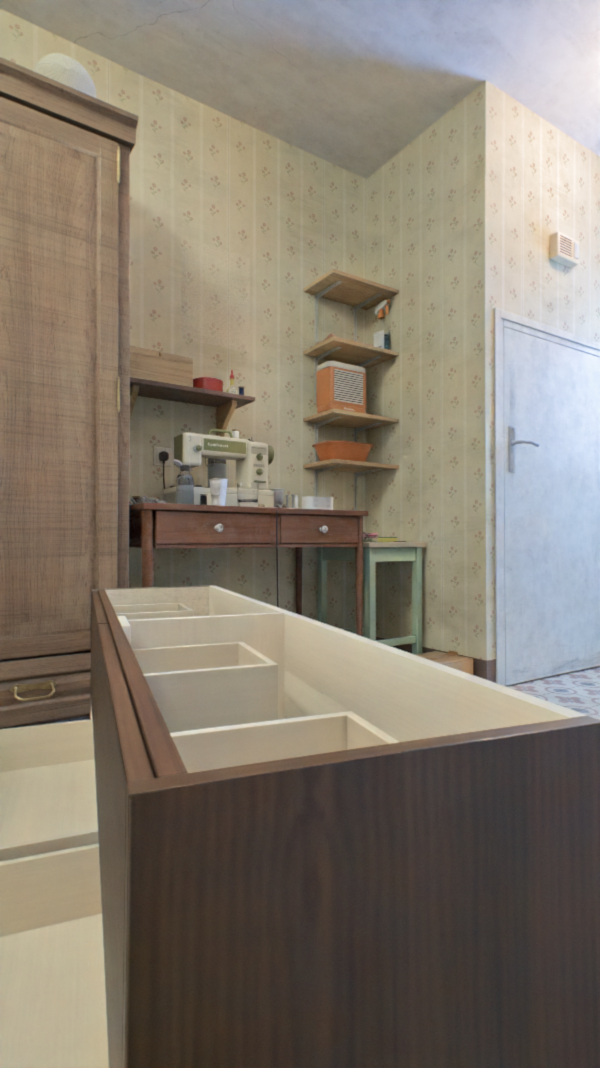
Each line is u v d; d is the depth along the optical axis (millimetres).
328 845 339
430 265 2657
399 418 2818
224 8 2092
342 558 2603
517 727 406
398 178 2845
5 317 1625
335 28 2171
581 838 409
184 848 309
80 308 1737
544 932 395
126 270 1835
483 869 378
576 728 409
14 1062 646
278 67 2344
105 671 600
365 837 348
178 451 2156
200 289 2516
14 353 1636
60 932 853
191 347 2488
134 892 299
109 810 486
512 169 2504
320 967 336
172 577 2424
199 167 2523
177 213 2463
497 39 2221
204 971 312
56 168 1707
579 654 2740
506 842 385
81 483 1730
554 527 2645
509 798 387
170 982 305
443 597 2567
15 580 1628
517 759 390
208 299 2536
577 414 2761
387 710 684
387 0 2062
